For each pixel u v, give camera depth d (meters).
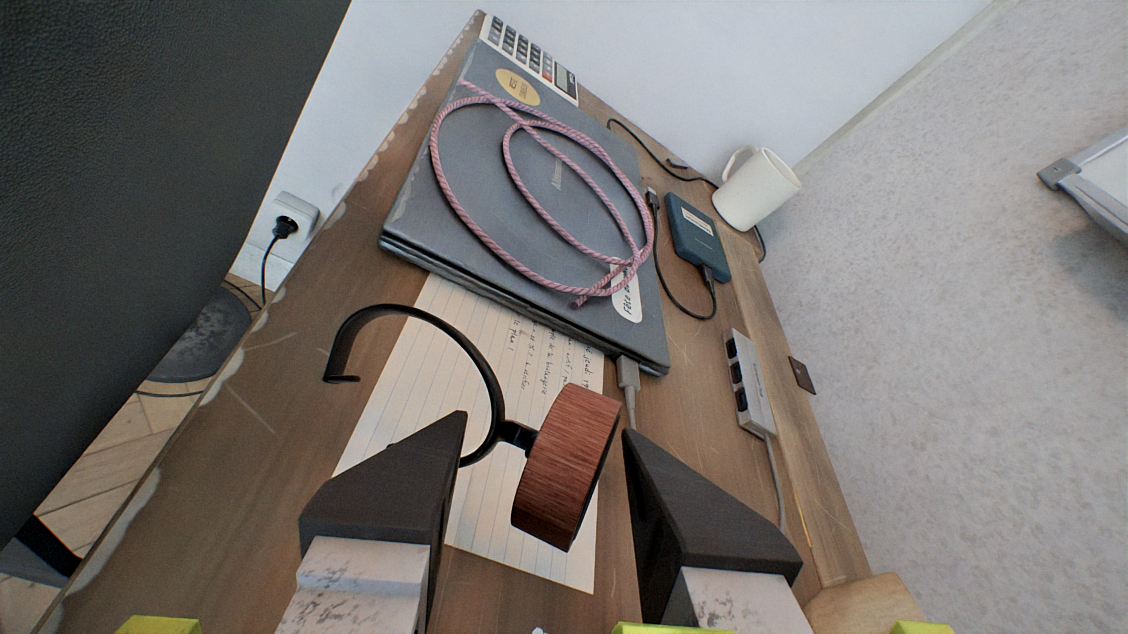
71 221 0.095
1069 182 0.401
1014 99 0.486
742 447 0.365
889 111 0.620
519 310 0.299
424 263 0.274
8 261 0.084
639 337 0.333
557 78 0.563
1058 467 0.340
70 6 0.066
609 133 0.532
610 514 0.256
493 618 0.193
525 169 0.377
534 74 0.533
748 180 0.619
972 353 0.417
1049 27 0.489
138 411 0.758
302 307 0.223
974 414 0.396
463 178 0.321
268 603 0.156
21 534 0.250
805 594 0.310
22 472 0.150
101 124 0.086
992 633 0.331
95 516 0.663
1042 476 0.345
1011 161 0.462
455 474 0.132
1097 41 0.444
